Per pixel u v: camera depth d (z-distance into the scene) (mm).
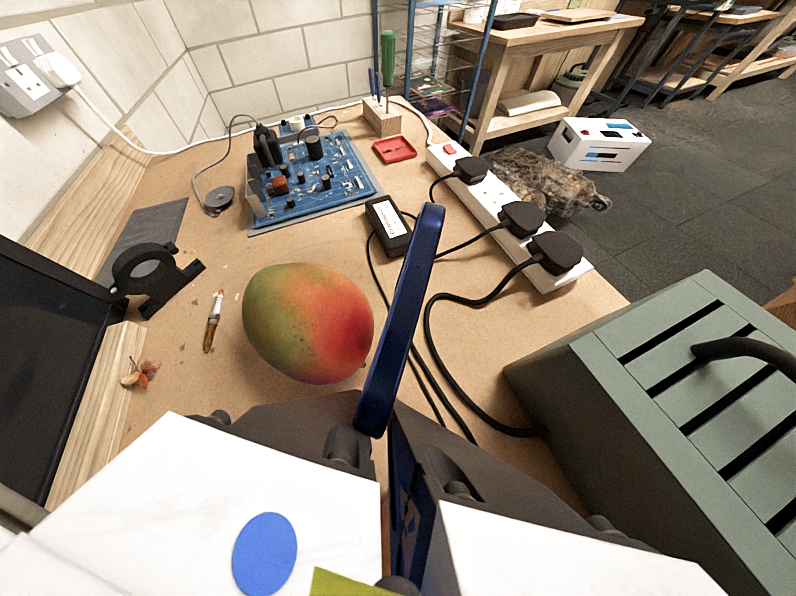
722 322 139
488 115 1395
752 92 1993
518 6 1281
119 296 268
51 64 340
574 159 1457
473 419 210
